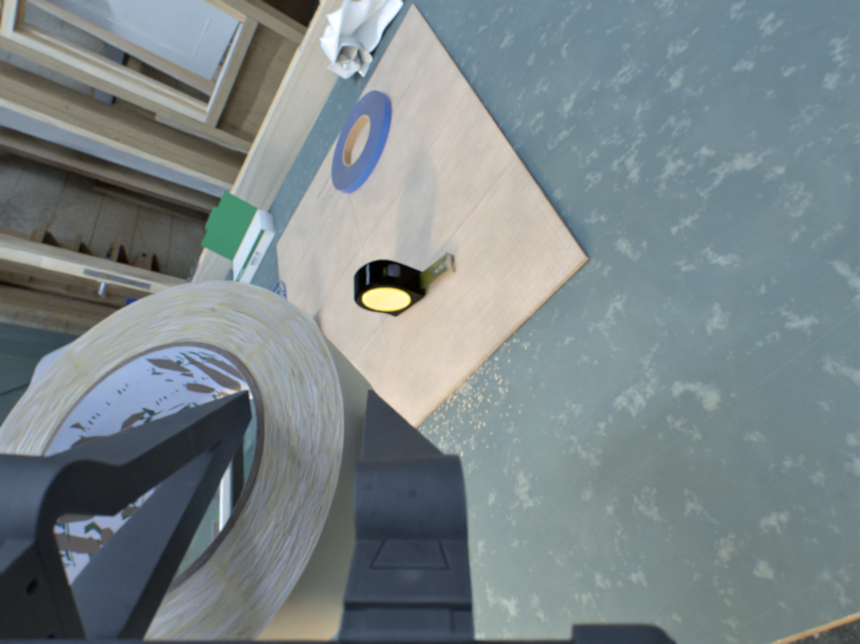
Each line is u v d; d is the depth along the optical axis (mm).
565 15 453
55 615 89
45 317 2740
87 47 3271
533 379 383
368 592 75
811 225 260
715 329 285
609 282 349
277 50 2160
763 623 237
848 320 238
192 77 3391
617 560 299
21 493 85
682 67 343
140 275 2648
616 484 311
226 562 131
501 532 373
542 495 352
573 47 434
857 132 253
